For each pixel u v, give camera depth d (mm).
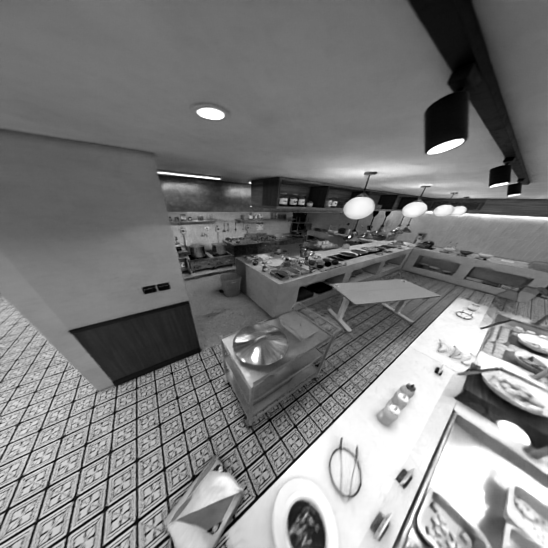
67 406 1482
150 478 1121
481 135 601
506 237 3879
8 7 246
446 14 216
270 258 3295
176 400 1559
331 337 1400
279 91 408
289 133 651
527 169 1046
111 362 1524
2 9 249
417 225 5091
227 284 3071
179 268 1442
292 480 660
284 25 255
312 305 3105
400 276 4573
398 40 271
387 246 4668
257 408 1371
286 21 250
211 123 593
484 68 301
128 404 1514
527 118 480
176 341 1808
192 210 2342
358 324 2656
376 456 743
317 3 226
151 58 326
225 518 941
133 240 1173
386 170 1240
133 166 999
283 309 2641
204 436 1330
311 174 1537
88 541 909
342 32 262
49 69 366
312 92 406
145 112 535
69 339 1256
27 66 360
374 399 963
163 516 989
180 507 976
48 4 240
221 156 1034
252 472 1163
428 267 4629
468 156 841
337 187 2337
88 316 1250
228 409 1508
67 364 1847
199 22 256
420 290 2578
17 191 827
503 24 242
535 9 223
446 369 1161
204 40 285
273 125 589
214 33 272
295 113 504
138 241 1192
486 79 322
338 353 2122
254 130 637
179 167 1458
